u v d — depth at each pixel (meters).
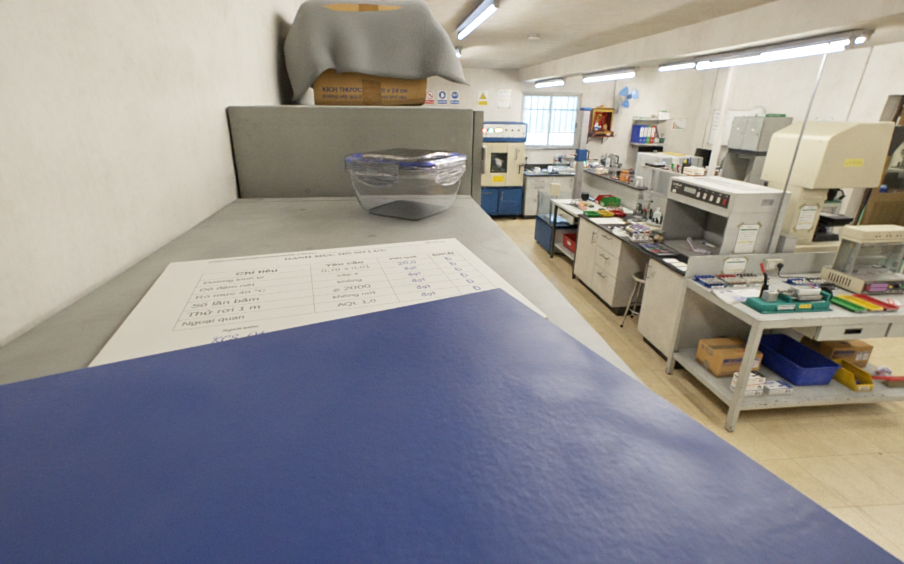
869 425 2.813
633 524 0.093
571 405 0.130
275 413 0.125
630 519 0.095
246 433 0.118
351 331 0.171
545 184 7.459
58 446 0.114
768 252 3.079
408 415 0.125
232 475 0.104
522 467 0.108
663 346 3.362
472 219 0.624
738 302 2.668
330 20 1.056
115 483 0.102
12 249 0.315
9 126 0.318
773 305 2.536
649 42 3.759
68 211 0.368
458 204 0.715
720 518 0.095
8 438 0.117
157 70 0.517
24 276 0.324
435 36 1.098
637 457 0.111
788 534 0.093
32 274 0.331
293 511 0.095
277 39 1.113
